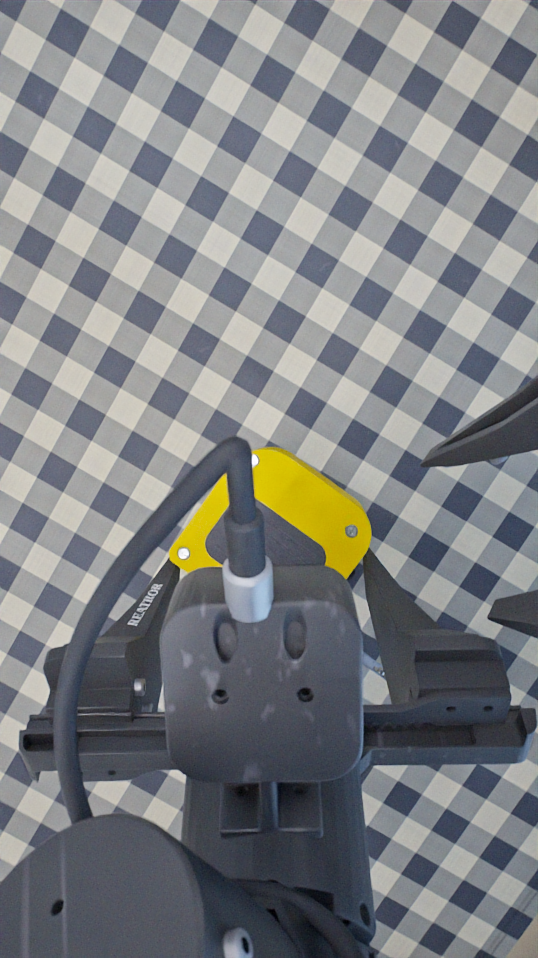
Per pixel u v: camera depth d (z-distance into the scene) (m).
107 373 0.386
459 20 0.356
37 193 0.373
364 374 0.383
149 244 0.375
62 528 0.400
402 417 0.386
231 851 0.214
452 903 0.429
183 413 0.389
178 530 0.399
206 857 0.217
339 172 0.368
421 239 0.372
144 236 0.375
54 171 0.371
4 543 0.402
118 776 0.283
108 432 0.391
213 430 0.390
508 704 0.253
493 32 0.356
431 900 0.429
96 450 0.393
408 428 0.387
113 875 0.155
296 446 0.390
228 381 0.385
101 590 0.166
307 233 0.373
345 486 0.392
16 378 0.388
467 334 0.378
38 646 0.411
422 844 0.424
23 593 0.406
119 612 0.407
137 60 0.362
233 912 0.152
